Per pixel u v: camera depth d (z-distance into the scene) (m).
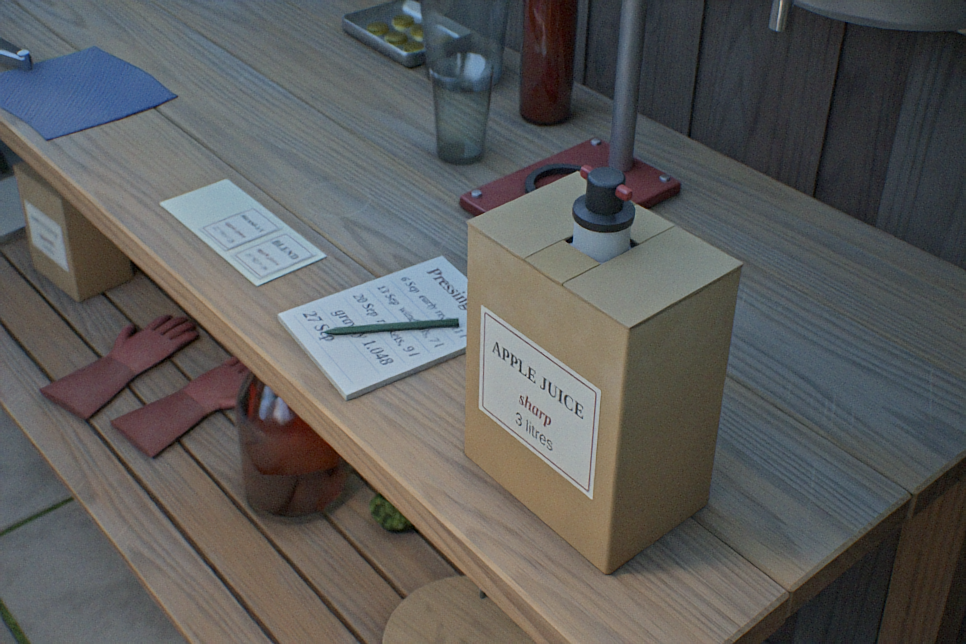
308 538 1.874
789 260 1.277
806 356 1.143
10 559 2.149
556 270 0.859
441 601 1.736
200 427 2.079
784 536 0.955
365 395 1.083
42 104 1.529
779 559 0.936
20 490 2.283
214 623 1.741
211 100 1.557
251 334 1.153
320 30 1.747
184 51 1.676
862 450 1.038
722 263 0.870
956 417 1.077
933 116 1.346
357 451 1.040
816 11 0.957
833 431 1.057
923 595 1.314
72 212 2.284
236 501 1.945
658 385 0.858
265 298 1.202
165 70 1.625
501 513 0.967
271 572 1.817
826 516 0.974
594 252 0.874
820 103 1.451
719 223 1.335
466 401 0.992
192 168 1.412
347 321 1.162
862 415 1.075
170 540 1.868
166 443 2.027
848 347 1.155
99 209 1.341
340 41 1.717
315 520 1.905
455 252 1.278
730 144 1.583
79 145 1.449
